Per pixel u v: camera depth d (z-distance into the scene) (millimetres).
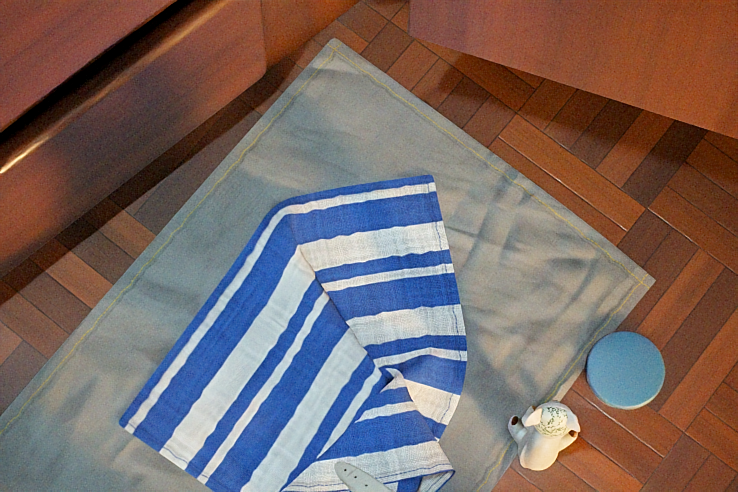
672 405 1362
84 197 1323
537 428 1288
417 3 1238
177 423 1350
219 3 1238
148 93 1262
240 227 1400
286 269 1379
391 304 1381
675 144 1429
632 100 1265
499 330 1378
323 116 1430
